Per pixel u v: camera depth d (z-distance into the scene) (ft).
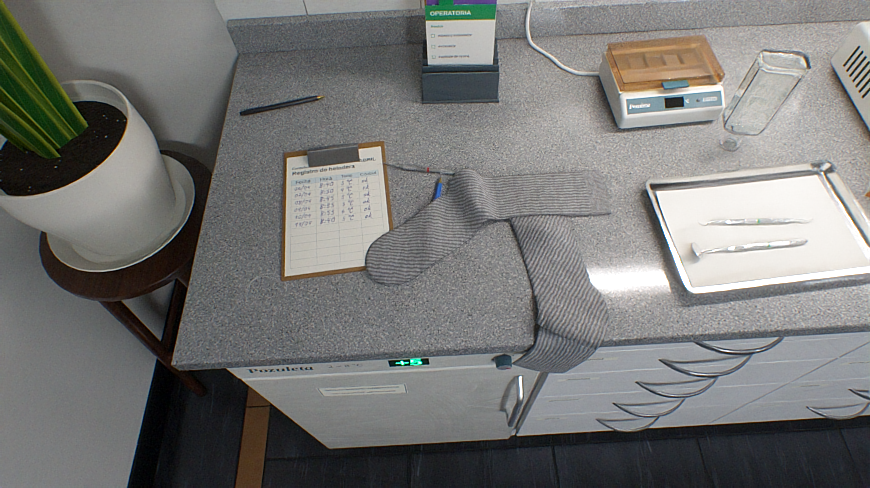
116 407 4.253
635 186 2.552
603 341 2.172
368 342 2.185
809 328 2.168
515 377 2.863
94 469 3.946
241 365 2.216
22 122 2.416
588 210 2.473
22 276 3.370
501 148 2.698
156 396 4.799
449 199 2.527
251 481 4.652
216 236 2.474
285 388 2.835
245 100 2.929
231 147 2.755
